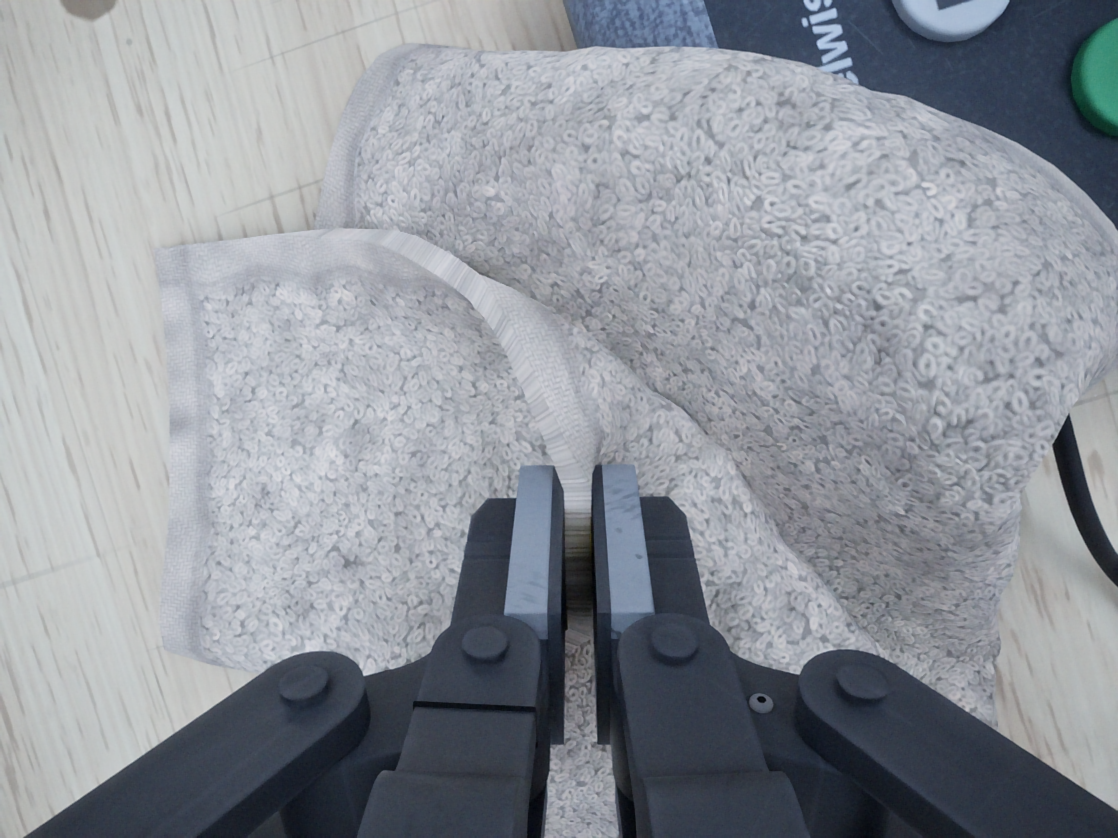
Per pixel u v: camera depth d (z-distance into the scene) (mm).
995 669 150
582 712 140
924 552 123
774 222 106
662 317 128
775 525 140
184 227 168
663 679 83
